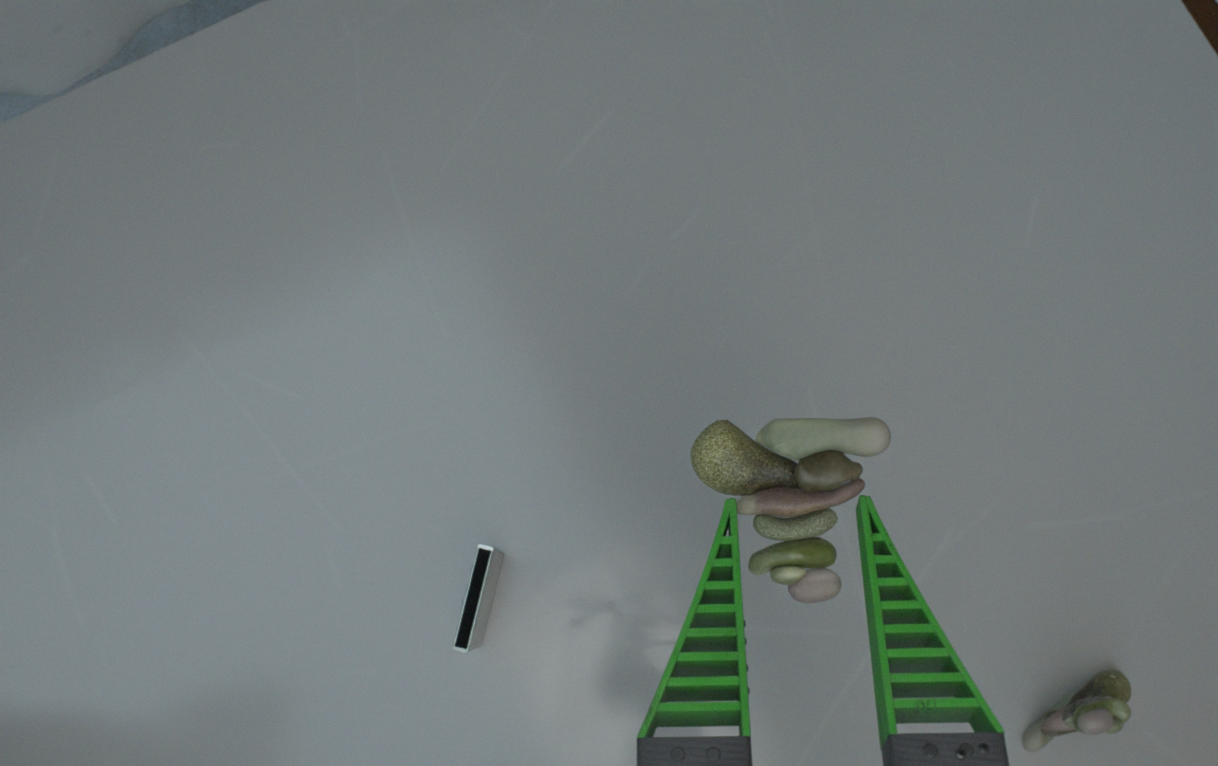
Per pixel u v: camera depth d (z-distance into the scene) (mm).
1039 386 850
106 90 875
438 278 854
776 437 484
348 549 818
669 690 446
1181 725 809
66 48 838
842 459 479
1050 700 810
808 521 481
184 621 806
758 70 889
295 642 805
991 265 866
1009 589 823
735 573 463
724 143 878
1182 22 905
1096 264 868
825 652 812
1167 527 834
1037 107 889
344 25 888
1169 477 840
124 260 852
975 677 812
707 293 857
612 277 858
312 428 832
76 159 865
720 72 888
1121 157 883
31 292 846
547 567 819
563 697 803
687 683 441
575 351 847
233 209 860
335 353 843
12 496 819
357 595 812
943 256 866
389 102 878
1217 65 899
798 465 479
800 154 878
